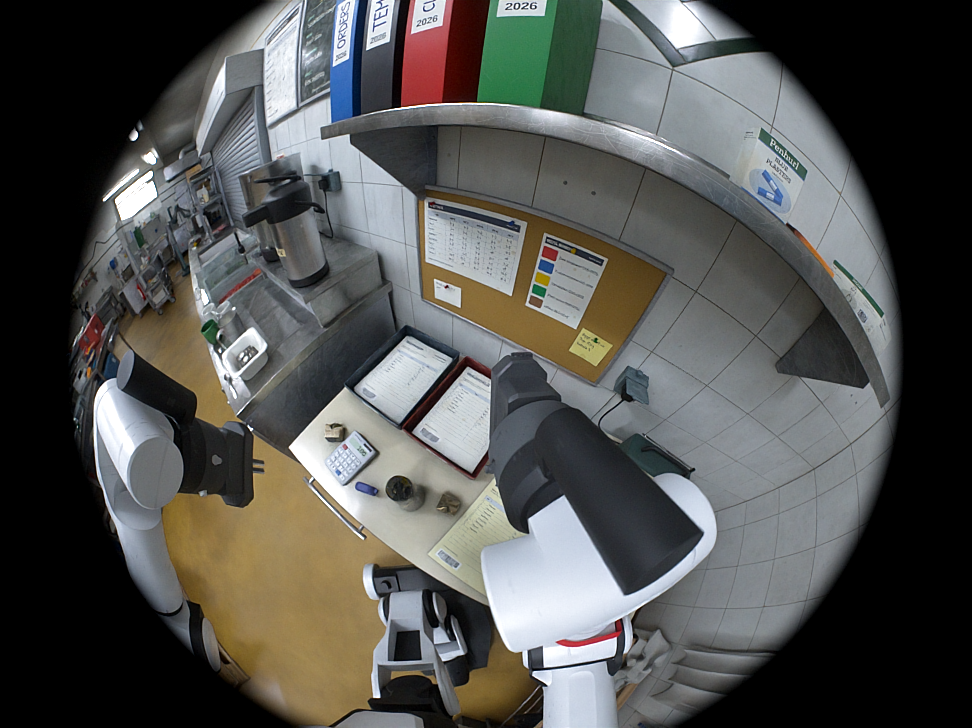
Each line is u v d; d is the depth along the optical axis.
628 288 0.472
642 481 0.072
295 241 0.528
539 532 0.098
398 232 0.731
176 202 2.188
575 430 0.112
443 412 0.747
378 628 0.681
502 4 0.072
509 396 0.212
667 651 0.325
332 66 0.169
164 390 0.088
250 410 0.538
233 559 0.644
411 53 0.146
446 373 0.832
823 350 0.172
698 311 0.414
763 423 0.418
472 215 0.550
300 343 0.687
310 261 0.604
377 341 1.018
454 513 0.546
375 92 0.203
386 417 0.680
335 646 0.526
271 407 0.618
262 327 0.714
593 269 0.490
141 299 1.511
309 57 0.275
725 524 0.647
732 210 0.127
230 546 0.692
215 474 0.137
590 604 0.062
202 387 1.314
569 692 0.082
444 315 0.896
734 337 0.384
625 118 0.258
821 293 0.088
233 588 0.506
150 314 1.712
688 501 0.083
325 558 0.882
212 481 0.131
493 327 0.780
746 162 0.114
